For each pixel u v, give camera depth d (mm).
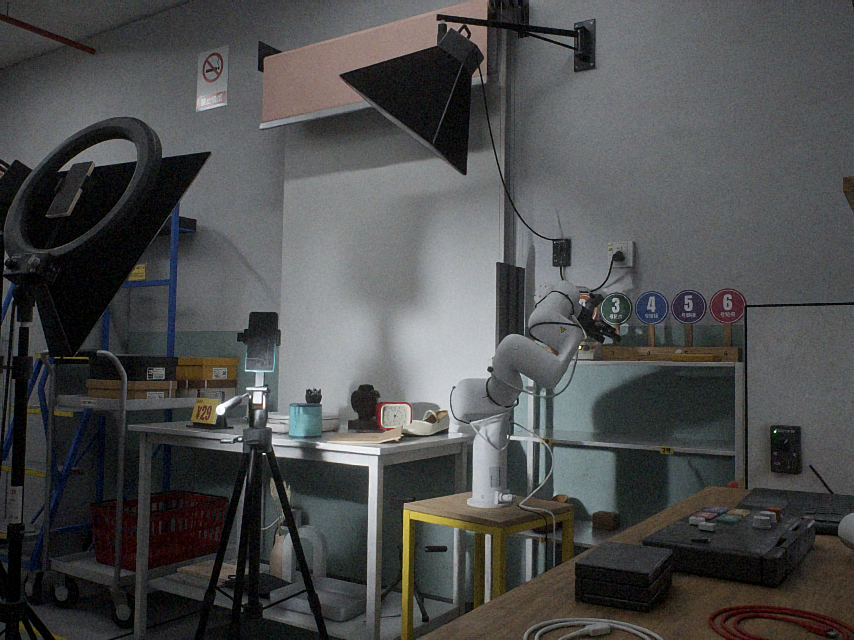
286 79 3228
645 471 2559
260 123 3283
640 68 2647
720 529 968
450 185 2934
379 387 3057
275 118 3249
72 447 3181
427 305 2958
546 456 2751
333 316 3204
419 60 2526
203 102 3841
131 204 1732
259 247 3577
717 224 2480
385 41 2957
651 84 2623
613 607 760
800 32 2377
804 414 1594
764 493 1375
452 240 2914
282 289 3368
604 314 2589
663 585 801
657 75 2614
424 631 2363
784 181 2379
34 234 2165
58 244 2160
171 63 3999
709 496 1420
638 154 2634
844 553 992
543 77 2844
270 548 3434
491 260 2820
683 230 2538
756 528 976
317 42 3457
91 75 4378
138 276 3746
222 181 3738
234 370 3384
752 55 2450
